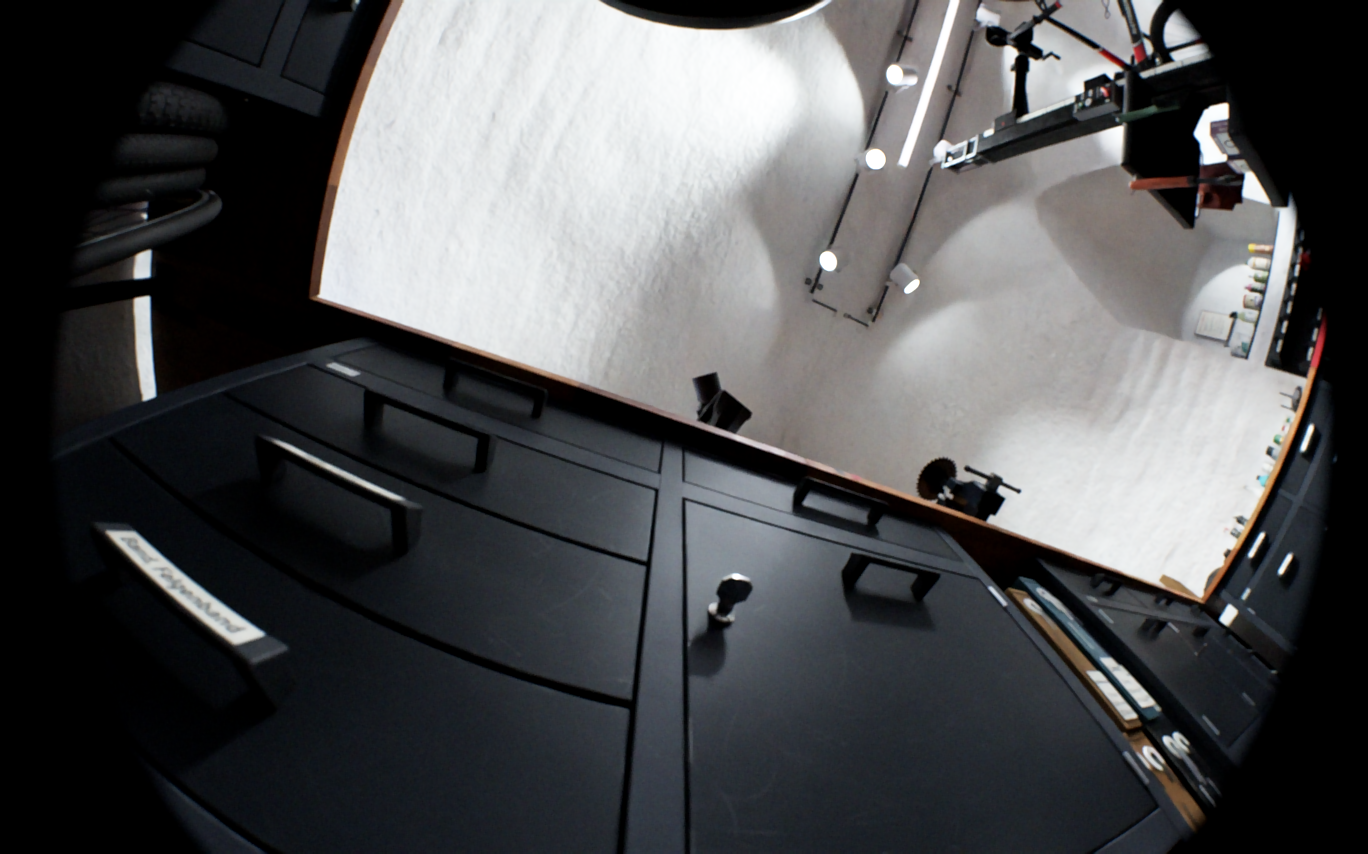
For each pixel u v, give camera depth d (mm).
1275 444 986
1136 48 670
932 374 2747
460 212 1444
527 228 1743
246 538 174
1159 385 1738
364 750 120
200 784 61
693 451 615
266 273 503
